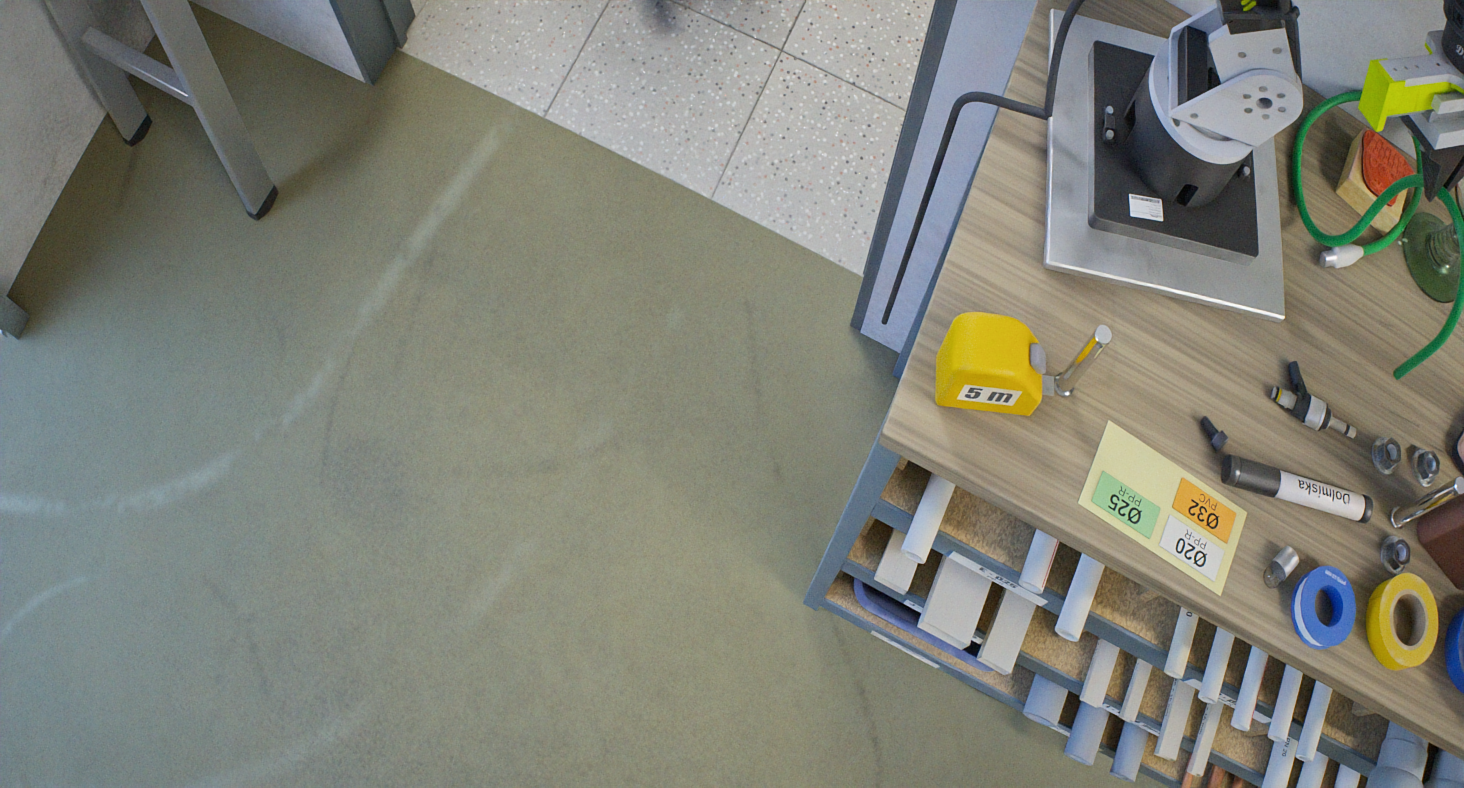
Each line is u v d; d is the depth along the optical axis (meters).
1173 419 0.717
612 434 1.649
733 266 1.731
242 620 1.555
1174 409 0.719
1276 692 0.930
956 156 1.184
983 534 0.977
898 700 1.535
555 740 1.514
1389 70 0.522
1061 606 0.977
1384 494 0.700
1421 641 0.649
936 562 1.232
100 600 1.556
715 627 1.565
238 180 1.634
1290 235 0.761
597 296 1.715
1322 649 0.668
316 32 1.748
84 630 1.540
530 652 1.551
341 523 1.603
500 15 1.875
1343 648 0.667
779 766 1.507
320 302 1.710
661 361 1.684
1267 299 0.733
